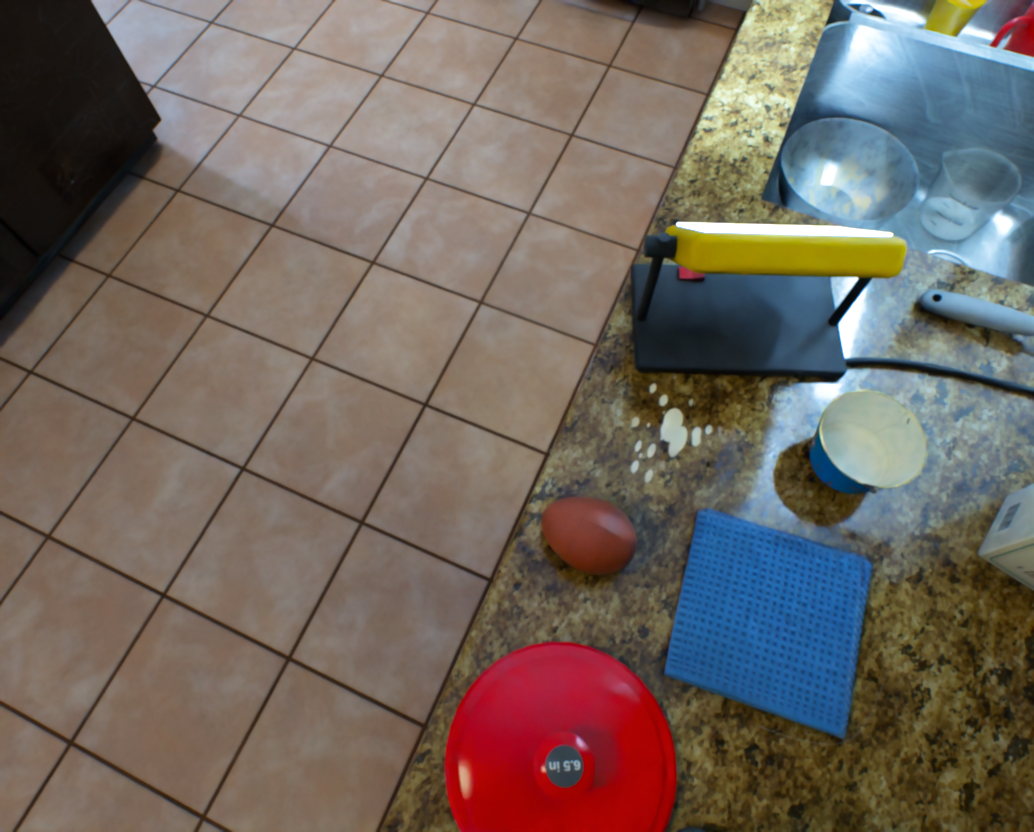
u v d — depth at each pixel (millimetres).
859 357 621
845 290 660
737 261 491
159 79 2094
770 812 481
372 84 2071
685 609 528
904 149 947
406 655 1396
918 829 475
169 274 1791
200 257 1813
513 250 1809
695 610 527
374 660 1393
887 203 973
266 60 2120
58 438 1602
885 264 488
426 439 1591
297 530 1506
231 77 2091
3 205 1556
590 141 1968
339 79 2081
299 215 1867
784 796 485
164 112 2033
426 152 1955
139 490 1548
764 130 746
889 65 896
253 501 1534
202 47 2148
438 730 505
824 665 510
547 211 1862
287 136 1987
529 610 540
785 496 576
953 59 860
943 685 513
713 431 601
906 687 513
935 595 541
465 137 1977
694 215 699
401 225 1848
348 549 1489
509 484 1544
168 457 1580
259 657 1397
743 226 560
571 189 1893
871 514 568
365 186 1906
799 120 997
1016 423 601
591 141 1968
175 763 1318
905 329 641
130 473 1565
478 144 1965
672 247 538
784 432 600
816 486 579
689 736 501
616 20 2177
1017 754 494
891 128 963
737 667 509
